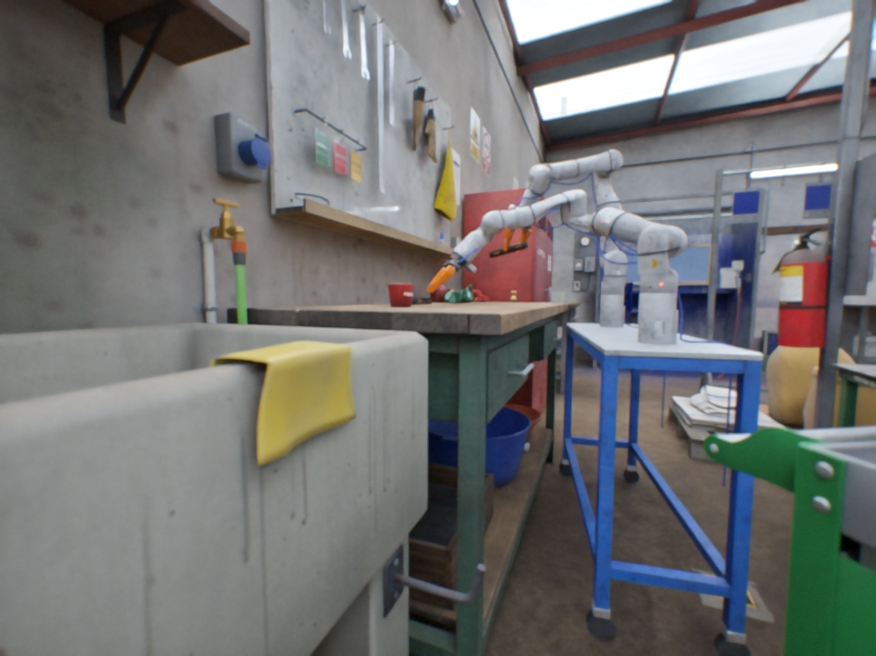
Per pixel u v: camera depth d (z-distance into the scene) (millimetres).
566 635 1065
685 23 3261
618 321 1700
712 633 1078
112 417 224
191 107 844
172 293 819
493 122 3103
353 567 456
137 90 748
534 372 2424
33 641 196
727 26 3464
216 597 290
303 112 1112
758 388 920
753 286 4349
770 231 4958
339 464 423
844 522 319
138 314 761
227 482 294
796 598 351
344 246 1359
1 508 184
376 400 490
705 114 5117
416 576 915
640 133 5325
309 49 1127
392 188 1595
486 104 2904
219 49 756
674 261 5177
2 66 584
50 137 635
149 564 245
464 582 789
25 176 609
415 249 1758
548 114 4972
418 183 1817
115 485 226
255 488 319
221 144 889
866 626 306
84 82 673
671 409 2839
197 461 272
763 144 4940
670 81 4173
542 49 3676
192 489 269
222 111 912
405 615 673
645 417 3004
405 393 564
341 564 434
